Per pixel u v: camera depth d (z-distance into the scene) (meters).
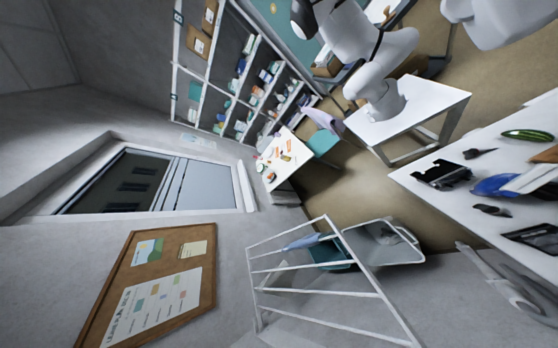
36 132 0.794
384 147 1.217
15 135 0.728
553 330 0.276
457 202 0.375
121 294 0.512
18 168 0.635
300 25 0.344
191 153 1.549
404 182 0.475
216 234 0.898
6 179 0.588
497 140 0.343
